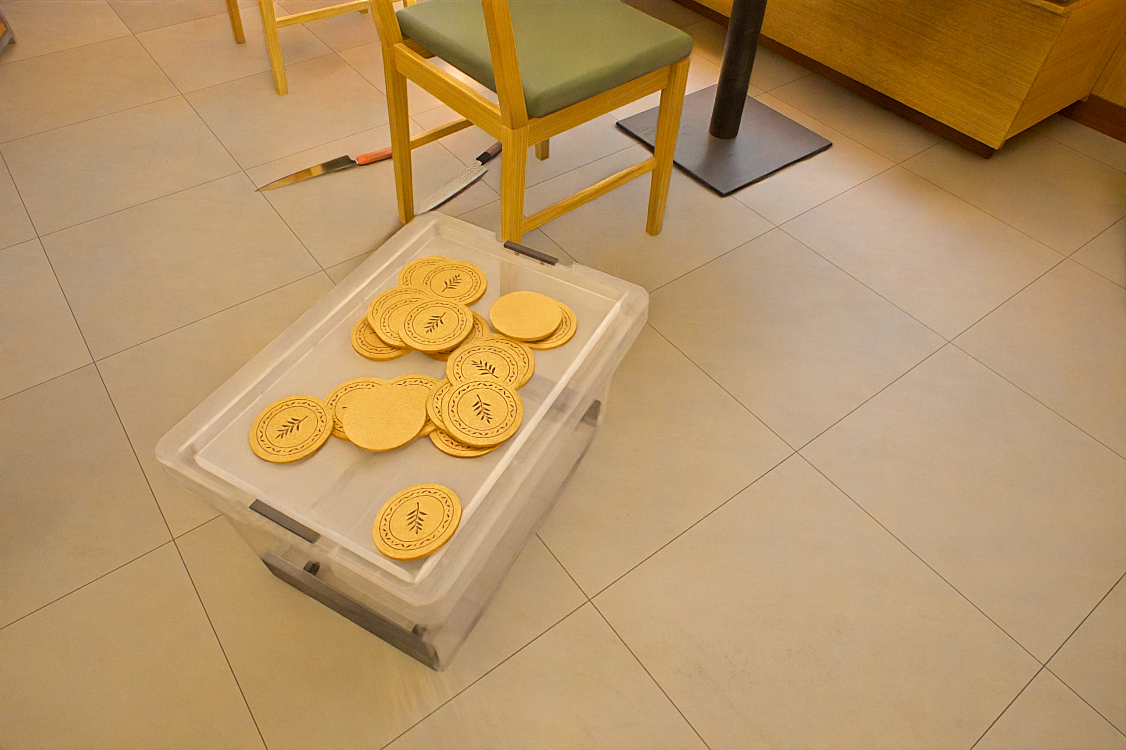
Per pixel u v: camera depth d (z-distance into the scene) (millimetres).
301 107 1973
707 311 1480
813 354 1408
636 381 1350
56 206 1656
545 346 993
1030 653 1031
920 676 1005
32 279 1492
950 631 1049
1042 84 1720
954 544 1142
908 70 1897
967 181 1818
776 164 1821
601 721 956
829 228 1675
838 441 1270
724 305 1494
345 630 1027
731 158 1834
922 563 1119
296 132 1889
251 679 980
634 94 1333
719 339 1428
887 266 1590
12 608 1036
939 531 1157
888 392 1348
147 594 1055
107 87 2017
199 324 1419
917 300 1519
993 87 1748
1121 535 1161
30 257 1537
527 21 1340
